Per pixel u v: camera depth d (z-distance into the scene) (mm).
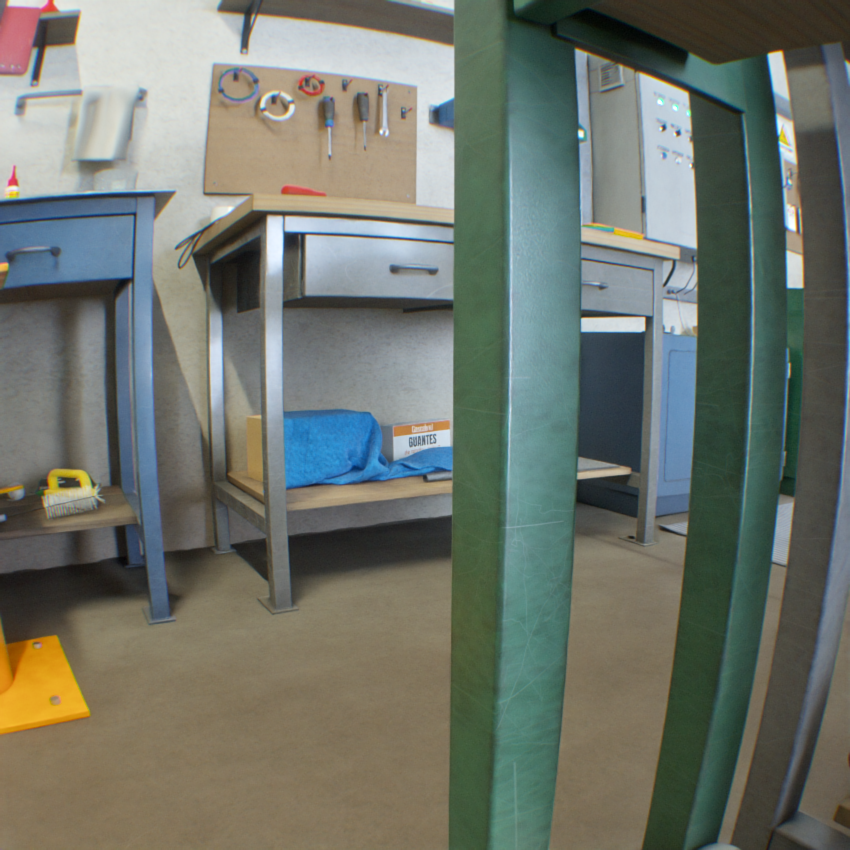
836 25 186
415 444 2063
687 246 2332
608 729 1022
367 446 1815
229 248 1564
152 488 1362
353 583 1696
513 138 238
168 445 1871
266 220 1310
